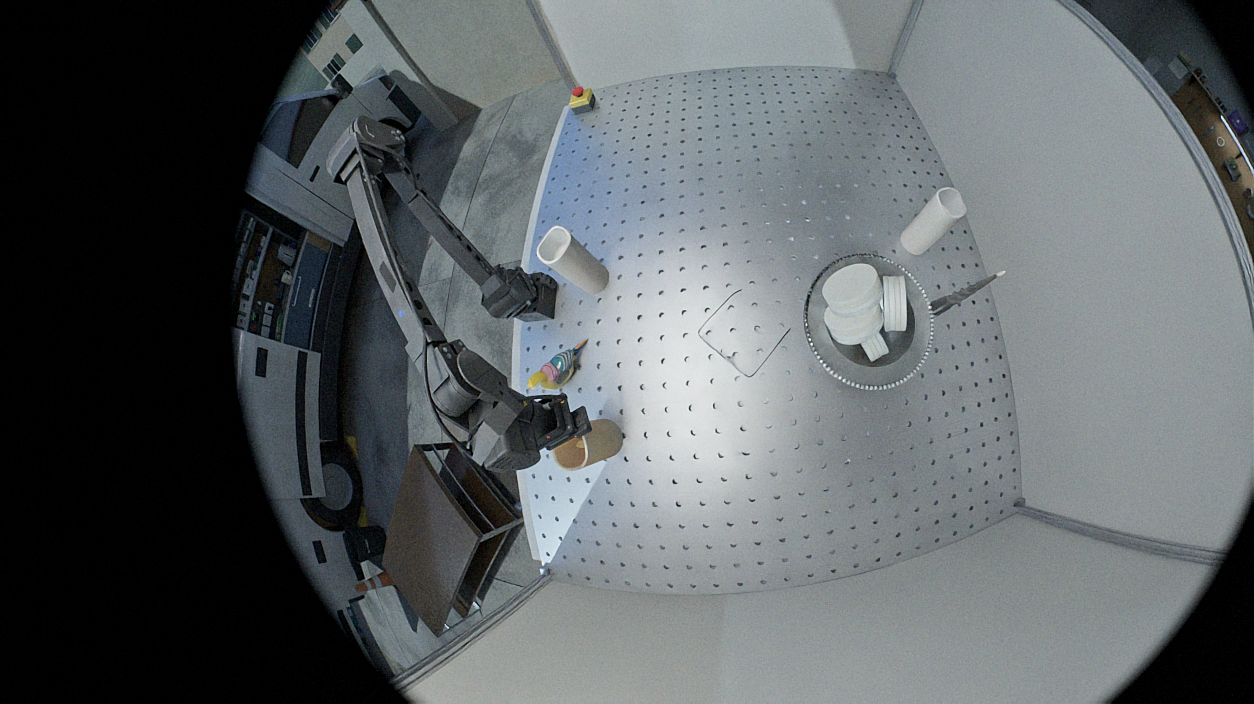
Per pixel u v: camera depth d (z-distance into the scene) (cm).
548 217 71.2
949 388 61.8
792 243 70.2
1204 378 14.6
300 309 71.0
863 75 91.1
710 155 77.1
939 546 51.4
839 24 74.1
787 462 57.2
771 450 58.9
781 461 57.2
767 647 31.4
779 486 55.8
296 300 66.8
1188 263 17.7
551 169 75.9
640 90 85.7
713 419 59.2
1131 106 20.9
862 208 73.7
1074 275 42.4
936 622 29.0
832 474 56.6
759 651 30.5
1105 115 26.7
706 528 52.8
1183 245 18.3
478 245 163.1
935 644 24.2
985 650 19.0
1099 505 30.8
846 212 73.2
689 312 65.1
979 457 57.3
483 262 44.3
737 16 70.2
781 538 53.6
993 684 12.7
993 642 19.8
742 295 66.5
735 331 65.5
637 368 61.5
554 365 55.2
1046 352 51.0
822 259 69.4
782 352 63.3
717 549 51.5
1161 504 17.1
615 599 43.5
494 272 43.2
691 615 40.6
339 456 85.7
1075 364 42.9
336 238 106.4
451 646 13.8
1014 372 61.3
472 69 162.5
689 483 55.4
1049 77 35.3
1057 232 45.3
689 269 67.8
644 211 71.8
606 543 50.3
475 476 109.1
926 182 77.4
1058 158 40.6
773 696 20.7
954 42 57.4
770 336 64.2
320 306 91.3
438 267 157.9
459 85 169.8
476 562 93.2
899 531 52.8
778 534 52.8
